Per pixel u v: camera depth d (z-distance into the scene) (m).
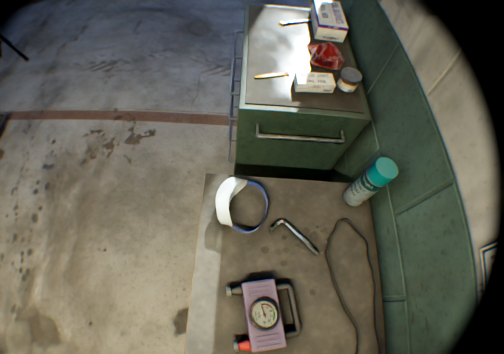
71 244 1.524
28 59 2.331
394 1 0.624
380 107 0.742
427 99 0.532
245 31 0.952
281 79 0.830
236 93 0.888
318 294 0.663
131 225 1.575
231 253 0.712
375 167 0.601
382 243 0.694
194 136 1.858
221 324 0.636
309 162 1.042
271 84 0.820
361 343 0.607
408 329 0.534
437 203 0.491
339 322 0.631
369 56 0.806
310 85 0.777
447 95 0.460
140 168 1.748
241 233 0.736
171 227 1.568
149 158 1.782
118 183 1.700
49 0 2.920
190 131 1.878
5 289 1.395
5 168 1.767
